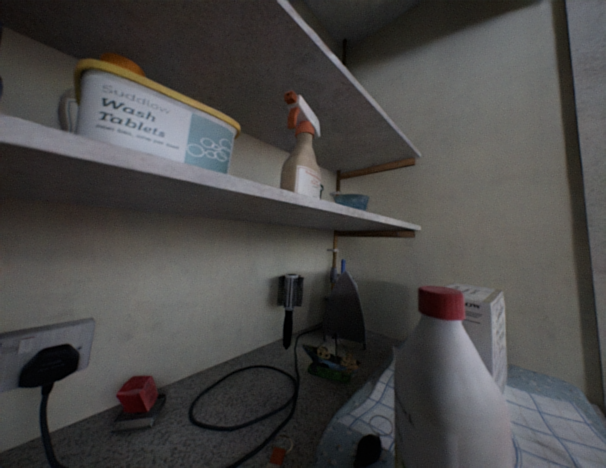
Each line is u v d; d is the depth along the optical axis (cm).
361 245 75.0
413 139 67.7
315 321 72.2
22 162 13.4
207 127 21.2
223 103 42.7
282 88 37.9
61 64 32.0
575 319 41.9
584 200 42.7
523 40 52.9
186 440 29.3
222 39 29.0
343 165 74.8
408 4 73.4
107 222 35.1
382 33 80.9
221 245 49.1
